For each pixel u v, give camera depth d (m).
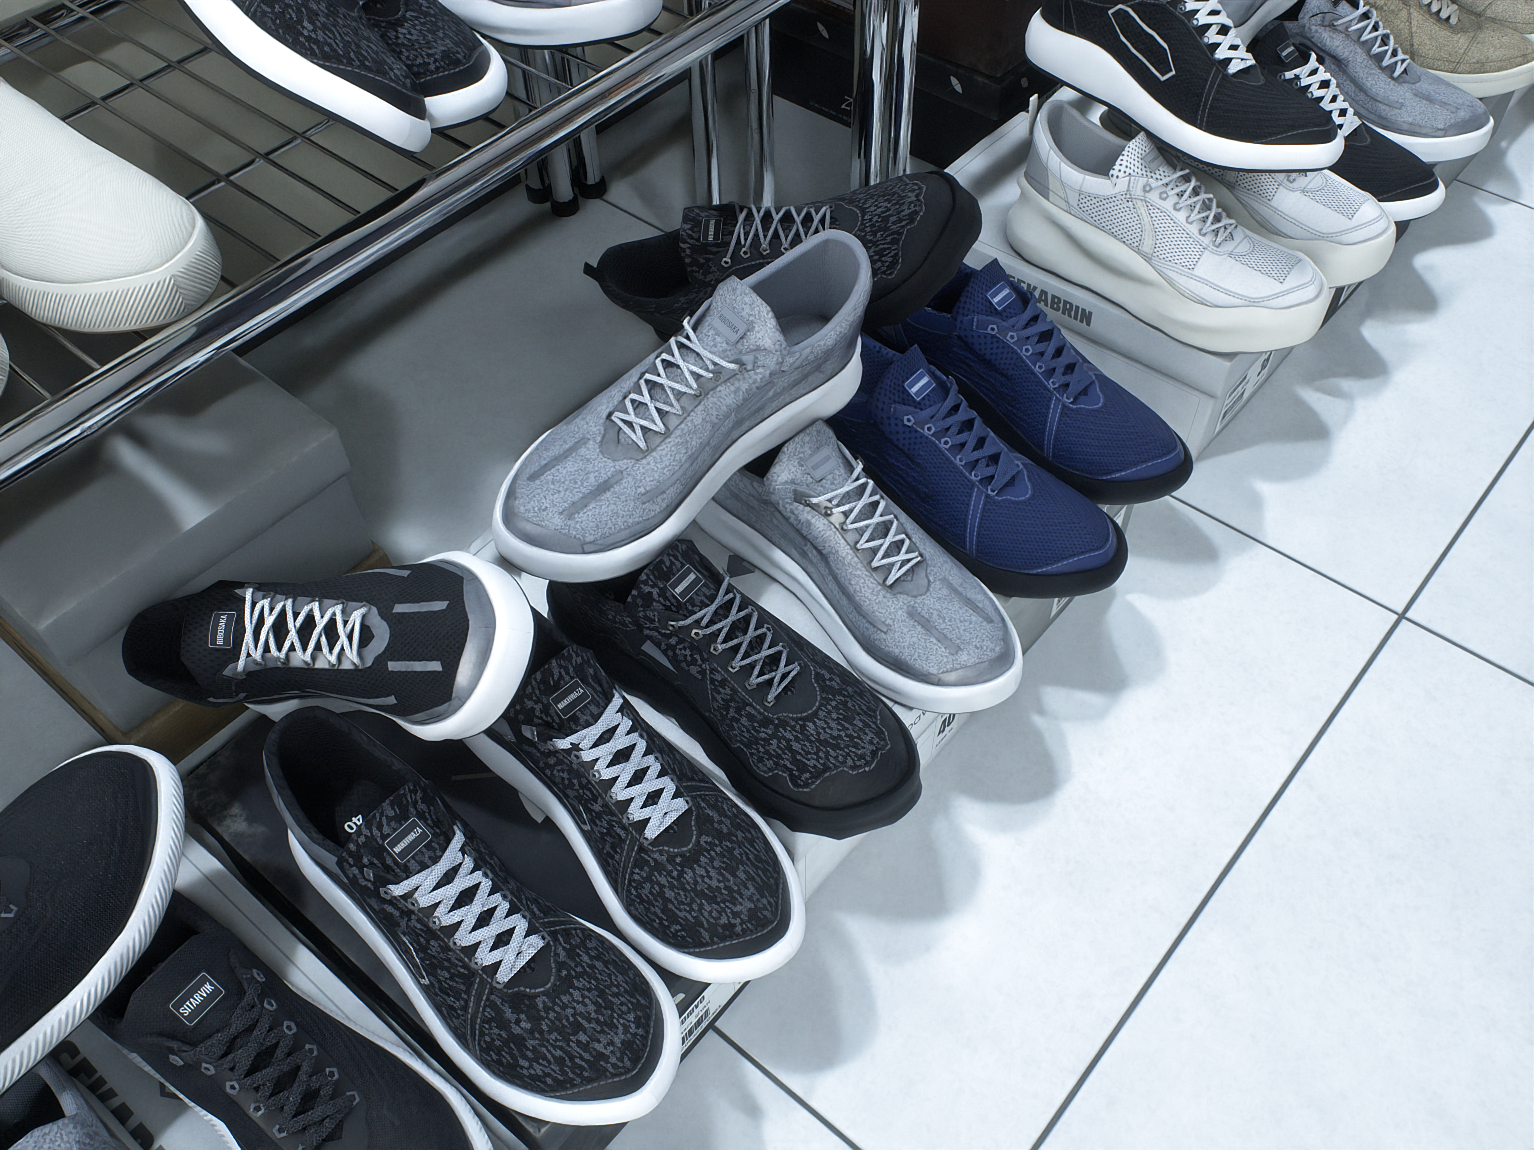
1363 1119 0.819
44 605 0.775
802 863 0.860
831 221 0.951
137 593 0.807
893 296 0.941
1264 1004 0.866
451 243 1.396
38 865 0.630
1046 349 0.964
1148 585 1.088
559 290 1.343
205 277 0.690
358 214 0.729
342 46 0.694
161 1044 0.636
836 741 0.785
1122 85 1.053
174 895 0.699
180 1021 0.643
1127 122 1.156
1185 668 1.035
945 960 0.889
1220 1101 0.828
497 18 0.854
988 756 0.988
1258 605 1.073
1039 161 1.091
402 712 0.727
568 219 1.418
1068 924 0.904
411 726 0.741
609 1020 0.690
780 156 1.485
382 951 0.738
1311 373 1.244
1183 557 1.106
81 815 0.645
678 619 0.791
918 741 0.926
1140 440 0.949
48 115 0.701
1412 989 0.870
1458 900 0.909
